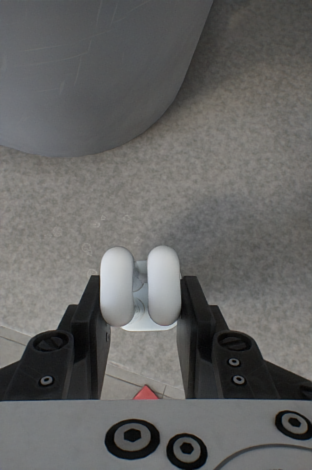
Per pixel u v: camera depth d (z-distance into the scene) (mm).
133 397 1034
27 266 208
